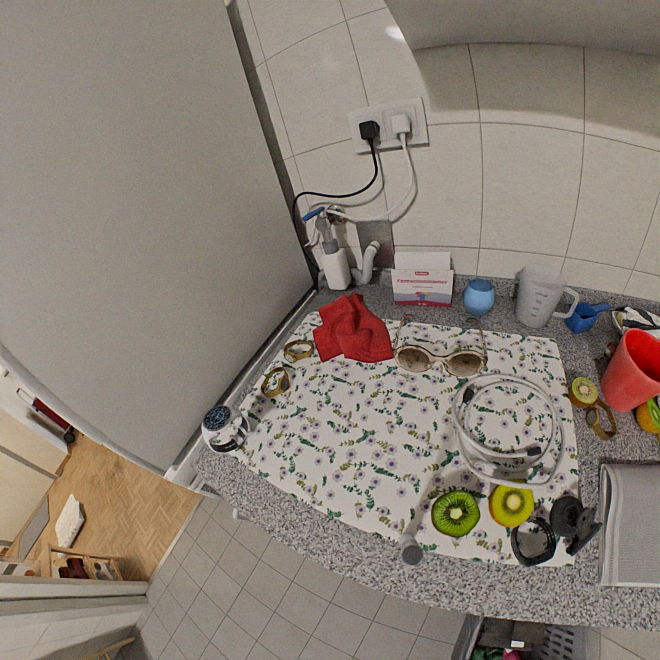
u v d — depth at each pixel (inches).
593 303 12.20
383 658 9.97
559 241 12.13
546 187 10.40
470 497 6.50
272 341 19.73
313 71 11.03
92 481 37.30
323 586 21.82
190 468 12.04
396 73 9.64
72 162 4.23
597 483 4.80
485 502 6.82
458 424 9.70
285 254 19.79
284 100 13.39
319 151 15.94
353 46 8.87
